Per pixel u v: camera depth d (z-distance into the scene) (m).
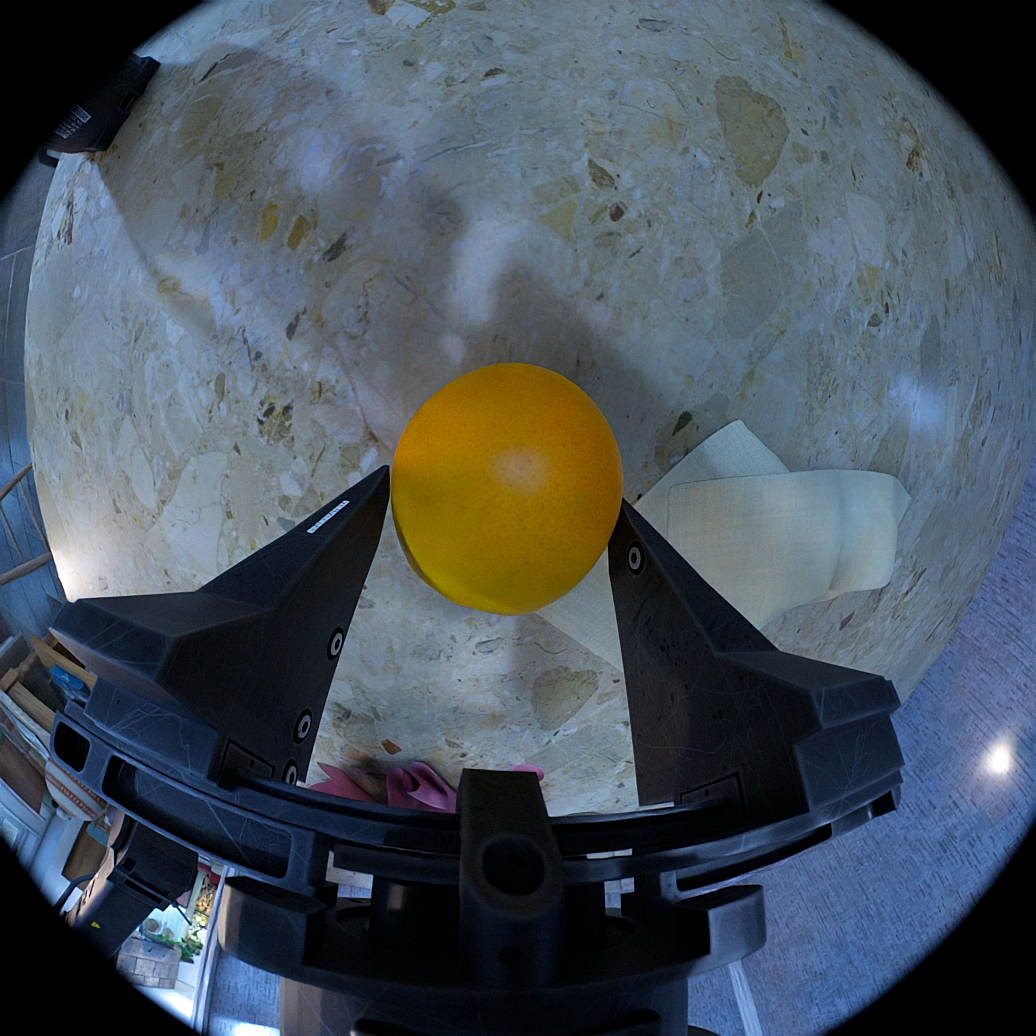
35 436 0.107
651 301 0.119
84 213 0.066
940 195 0.078
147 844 0.140
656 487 0.148
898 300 0.114
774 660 0.056
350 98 0.077
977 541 0.194
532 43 0.070
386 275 0.110
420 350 0.122
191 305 0.103
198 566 0.150
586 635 0.177
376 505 0.094
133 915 0.094
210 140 0.072
